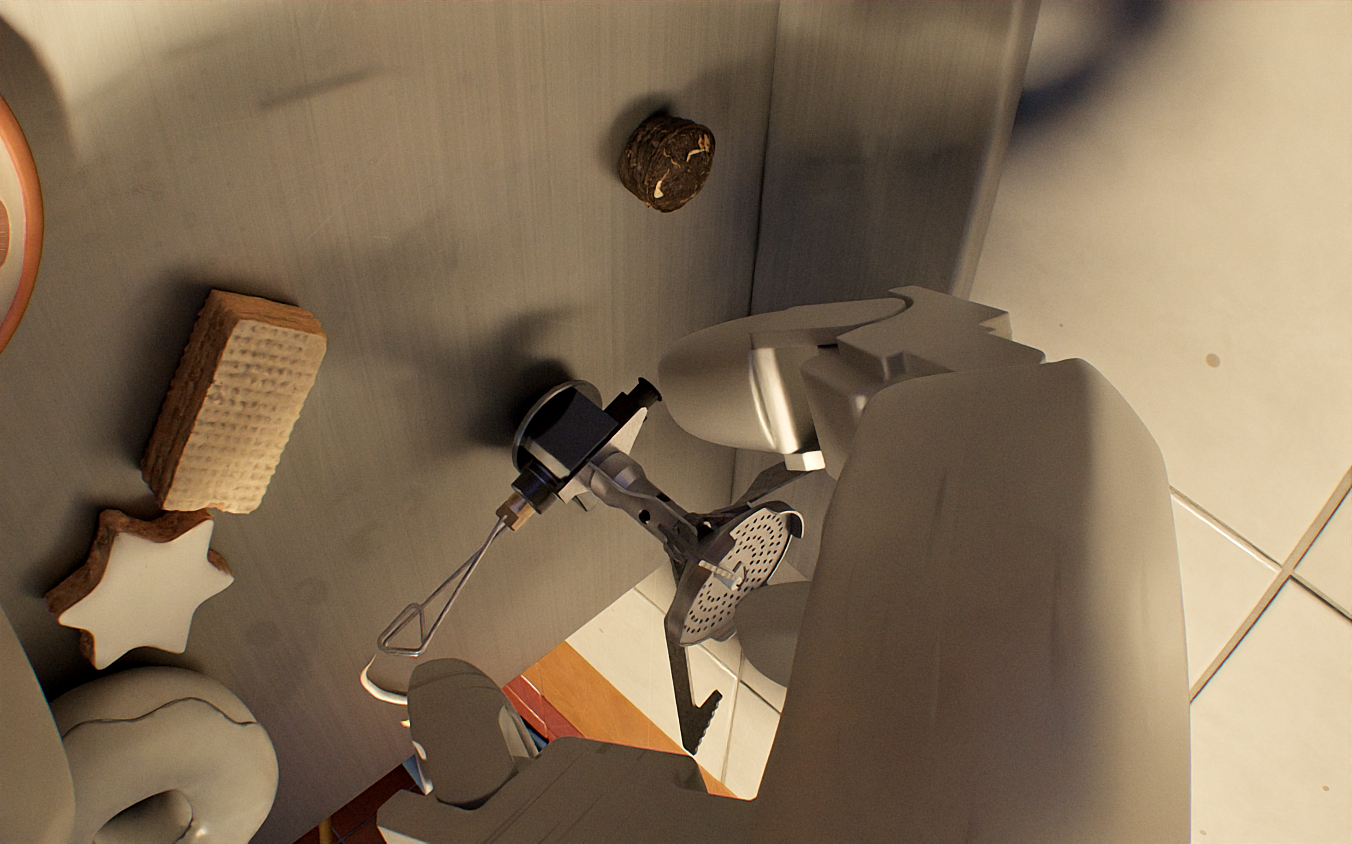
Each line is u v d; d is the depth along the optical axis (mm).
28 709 141
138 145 180
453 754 132
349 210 230
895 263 323
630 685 738
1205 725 338
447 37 223
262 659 292
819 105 311
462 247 265
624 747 128
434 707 148
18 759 132
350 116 216
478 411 307
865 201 318
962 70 265
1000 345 136
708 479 445
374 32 207
